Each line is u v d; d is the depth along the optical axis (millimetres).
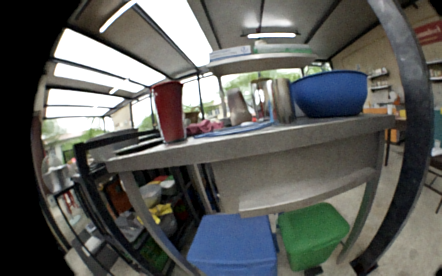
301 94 316
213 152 211
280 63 631
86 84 1117
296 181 260
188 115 1031
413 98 152
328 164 258
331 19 1700
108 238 223
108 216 200
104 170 254
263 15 1803
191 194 1169
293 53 540
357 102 246
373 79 2284
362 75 218
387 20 109
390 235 206
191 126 414
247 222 580
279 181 258
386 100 2046
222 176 250
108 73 1555
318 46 3095
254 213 232
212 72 615
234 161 245
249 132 218
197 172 790
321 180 264
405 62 135
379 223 527
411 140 185
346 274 311
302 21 1968
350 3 982
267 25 2166
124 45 1188
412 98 156
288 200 236
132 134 456
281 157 248
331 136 217
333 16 1575
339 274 333
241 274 368
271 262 347
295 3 1397
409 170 192
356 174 256
